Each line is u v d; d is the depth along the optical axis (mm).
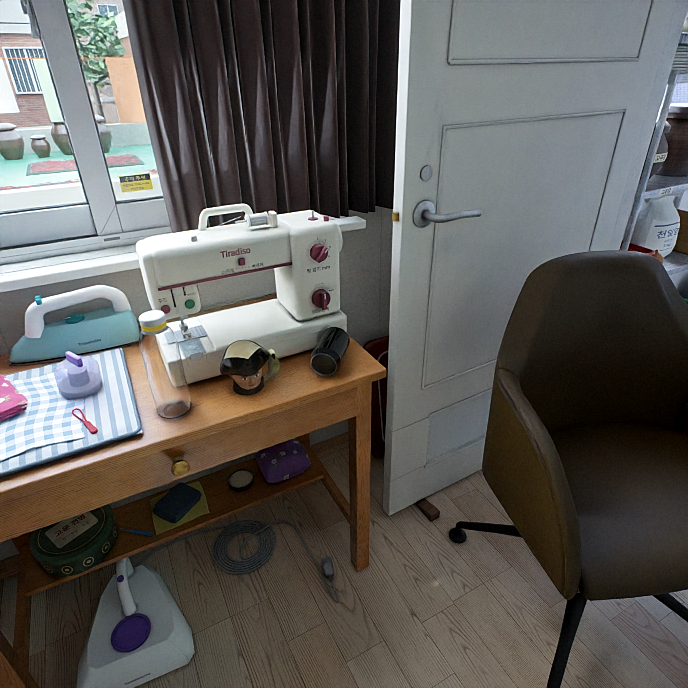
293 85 1128
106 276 1187
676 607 1170
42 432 851
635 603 1315
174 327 1070
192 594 1357
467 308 1312
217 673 1179
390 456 1434
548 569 908
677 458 1125
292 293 1054
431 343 1300
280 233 976
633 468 1098
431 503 1625
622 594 861
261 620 1290
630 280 1099
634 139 1360
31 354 1072
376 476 1735
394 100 1248
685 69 1488
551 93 1129
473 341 1389
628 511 986
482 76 1012
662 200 1890
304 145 1188
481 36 969
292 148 1215
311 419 1036
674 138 1694
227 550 1479
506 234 1262
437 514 1561
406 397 1346
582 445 1179
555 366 1121
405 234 1091
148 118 1024
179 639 1188
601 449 1162
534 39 1038
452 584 1371
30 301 1131
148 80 975
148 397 968
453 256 1199
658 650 1209
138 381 1018
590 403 1219
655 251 1856
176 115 1058
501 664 1187
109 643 1173
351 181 1347
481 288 1305
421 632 1257
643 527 948
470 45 965
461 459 1639
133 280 1222
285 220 1029
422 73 939
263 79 1075
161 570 1423
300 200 1269
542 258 1384
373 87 1206
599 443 1183
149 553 1467
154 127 1023
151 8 962
